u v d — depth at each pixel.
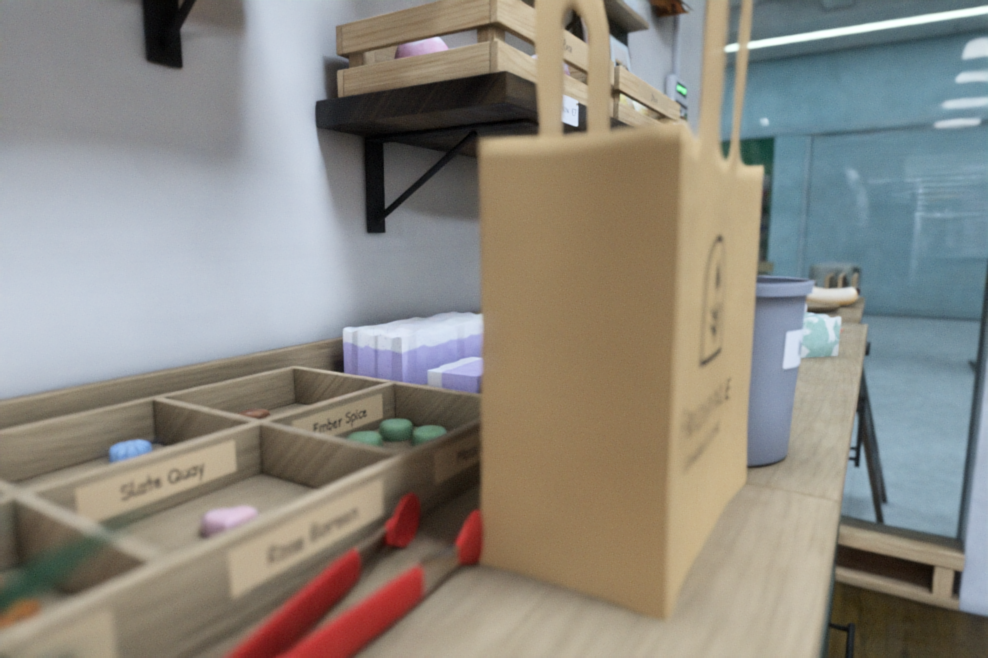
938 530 2.331
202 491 0.410
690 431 0.335
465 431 0.430
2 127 0.444
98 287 0.507
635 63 1.503
